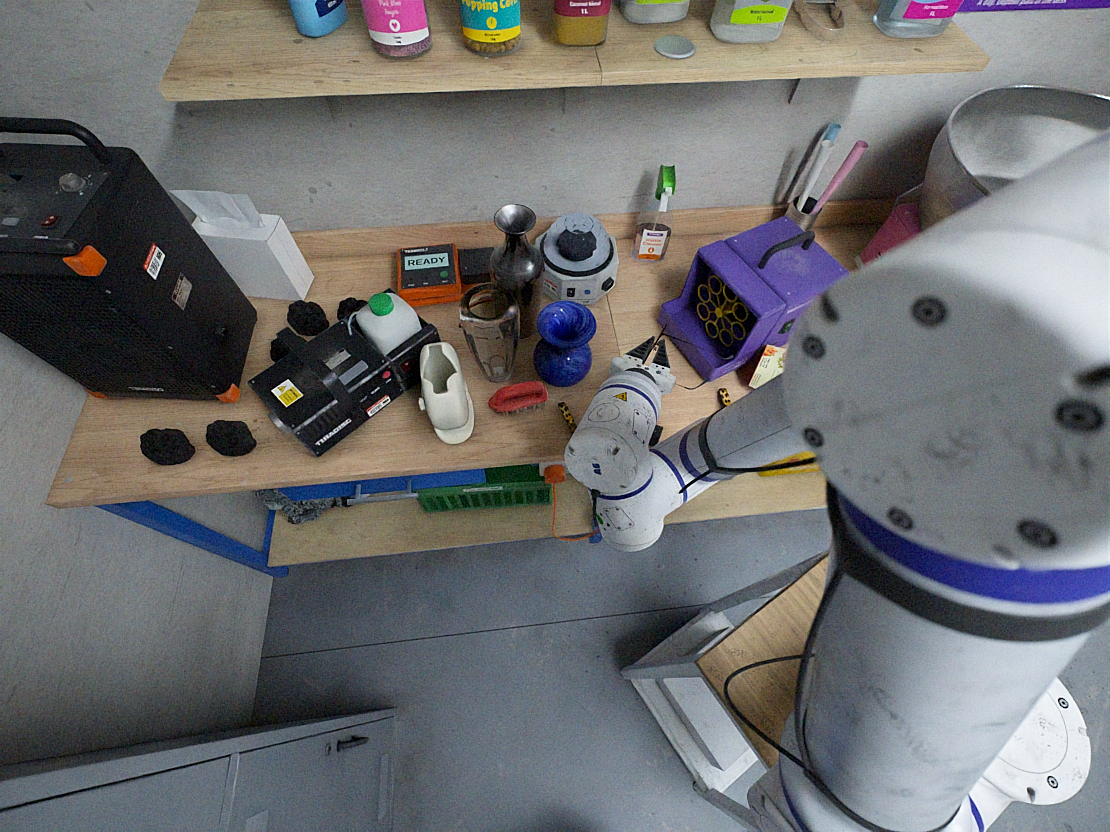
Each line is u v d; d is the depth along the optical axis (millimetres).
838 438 205
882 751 326
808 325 191
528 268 920
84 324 780
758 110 1032
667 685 1338
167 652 1175
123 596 1062
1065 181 166
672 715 1391
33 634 865
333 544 1589
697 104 1006
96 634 989
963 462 163
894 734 306
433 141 1011
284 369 904
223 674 1376
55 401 945
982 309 137
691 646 1479
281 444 968
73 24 780
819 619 291
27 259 660
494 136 1016
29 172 733
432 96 935
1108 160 170
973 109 984
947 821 389
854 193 1252
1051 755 507
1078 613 202
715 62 704
